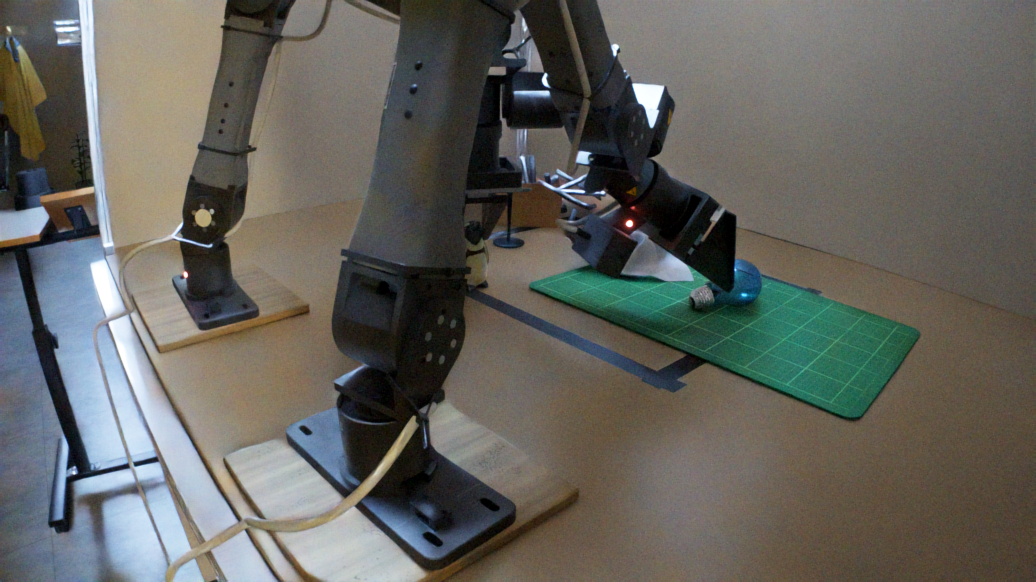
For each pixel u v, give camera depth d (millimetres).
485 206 741
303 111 1110
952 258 855
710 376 601
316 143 1151
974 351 659
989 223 794
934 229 870
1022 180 739
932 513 390
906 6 803
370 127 1225
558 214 1075
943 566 337
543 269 880
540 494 414
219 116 606
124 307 699
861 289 858
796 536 383
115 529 1290
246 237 985
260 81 634
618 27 1236
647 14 1176
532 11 451
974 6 724
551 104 652
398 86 359
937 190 851
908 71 835
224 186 632
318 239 982
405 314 357
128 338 620
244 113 618
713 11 1068
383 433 374
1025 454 449
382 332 360
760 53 1025
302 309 702
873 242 959
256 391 536
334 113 1158
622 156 566
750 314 745
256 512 380
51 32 4383
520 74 638
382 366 372
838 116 951
